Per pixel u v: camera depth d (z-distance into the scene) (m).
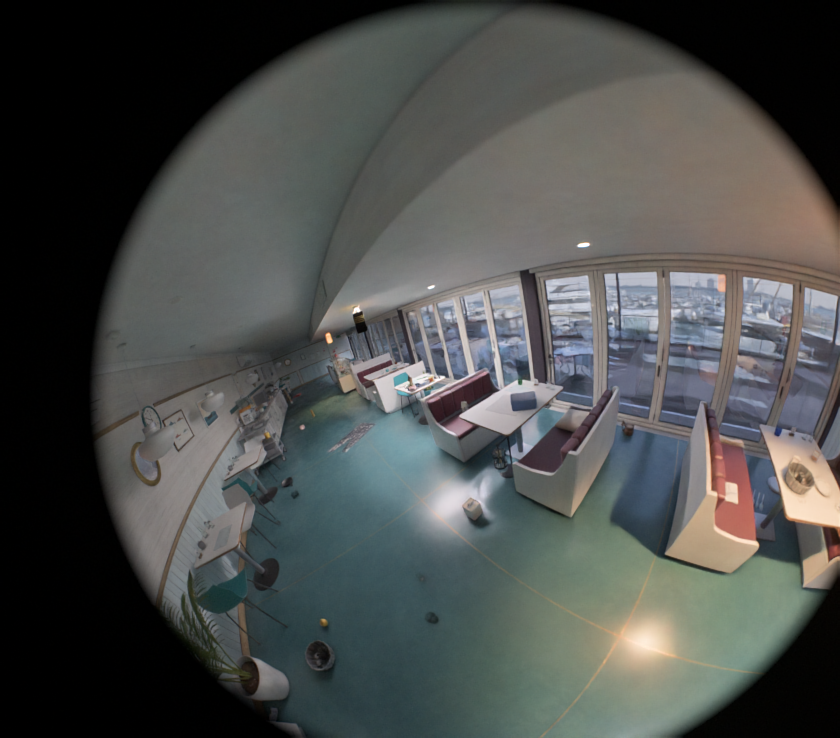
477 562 1.505
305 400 7.261
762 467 1.225
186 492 0.825
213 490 1.333
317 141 0.318
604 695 0.369
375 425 4.172
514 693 0.517
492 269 2.423
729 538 0.663
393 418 4.333
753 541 0.538
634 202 0.575
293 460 3.293
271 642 0.517
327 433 4.181
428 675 0.648
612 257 1.985
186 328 0.878
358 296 1.943
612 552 1.313
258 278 1.128
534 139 0.278
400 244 0.870
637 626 0.721
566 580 1.218
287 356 9.634
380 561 1.542
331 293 1.648
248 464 1.968
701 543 0.822
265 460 3.013
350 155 0.475
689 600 0.698
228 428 2.418
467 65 0.154
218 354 2.626
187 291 0.532
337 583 1.274
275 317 2.697
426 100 0.268
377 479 2.654
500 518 1.899
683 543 0.928
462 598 1.217
